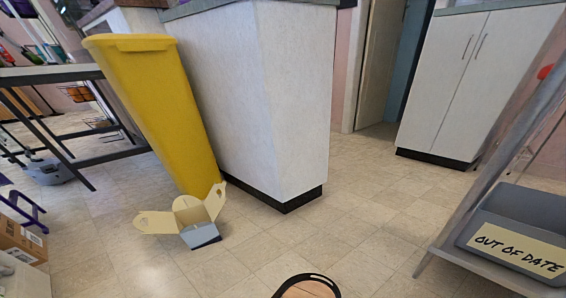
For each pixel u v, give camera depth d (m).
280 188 1.205
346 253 1.100
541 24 1.084
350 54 2.081
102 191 1.716
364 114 2.634
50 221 1.419
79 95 2.396
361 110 2.549
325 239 1.187
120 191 1.704
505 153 0.502
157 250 1.169
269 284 0.971
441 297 0.890
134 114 1.131
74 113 4.317
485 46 1.254
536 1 1.058
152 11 1.135
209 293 0.946
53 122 3.745
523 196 0.751
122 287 0.988
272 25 0.734
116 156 1.696
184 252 1.149
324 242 1.168
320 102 1.058
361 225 1.268
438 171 1.767
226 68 0.931
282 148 1.057
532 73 1.351
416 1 2.115
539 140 1.541
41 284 0.959
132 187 1.750
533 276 0.658
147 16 1.132
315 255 1.097
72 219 1.428
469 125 1.512
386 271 1.003
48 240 1.269
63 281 1.028
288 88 0.902
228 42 0.832
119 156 1.709
